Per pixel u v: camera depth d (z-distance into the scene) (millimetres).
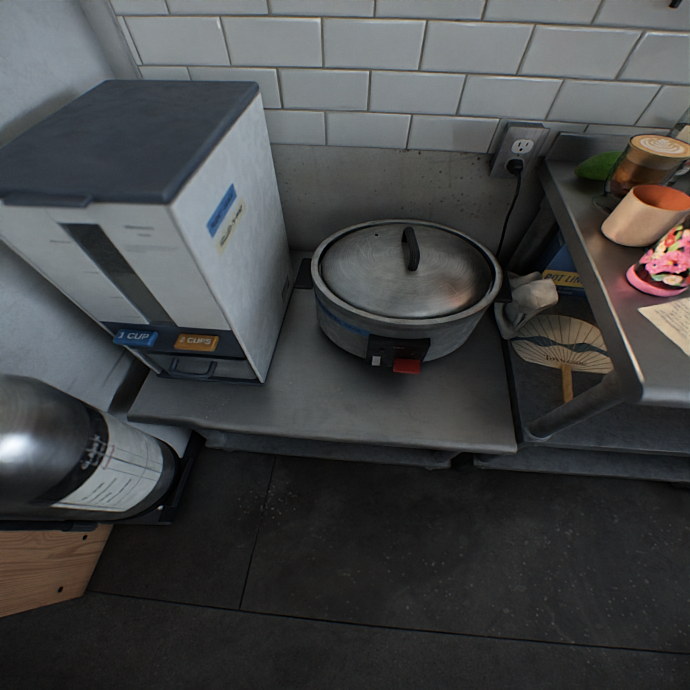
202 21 551
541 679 857
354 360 800
